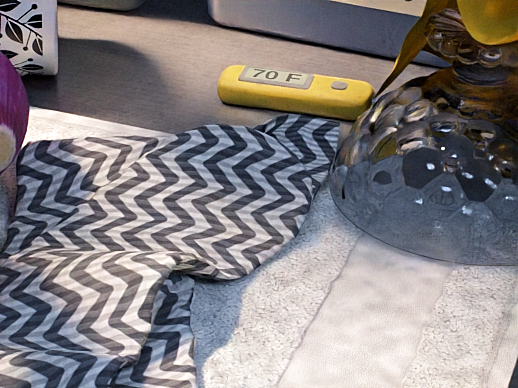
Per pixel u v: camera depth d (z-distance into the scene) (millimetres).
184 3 830
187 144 643
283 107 718
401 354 550
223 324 564
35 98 731
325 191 648
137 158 644
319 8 769
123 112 720
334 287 586
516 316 572
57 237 600
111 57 771
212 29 801
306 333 560
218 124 652
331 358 547
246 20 791
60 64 763
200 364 543
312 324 565
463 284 589
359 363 545
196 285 586
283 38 793
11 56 713
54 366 512
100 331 541
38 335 542
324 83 720
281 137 665
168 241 597
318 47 784
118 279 548
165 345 544
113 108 723
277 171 635
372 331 562
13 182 655
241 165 636
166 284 573
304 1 770
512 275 595
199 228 607
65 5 826
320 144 663
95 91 738
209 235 604
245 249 600
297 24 780
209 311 572
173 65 764
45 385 508
